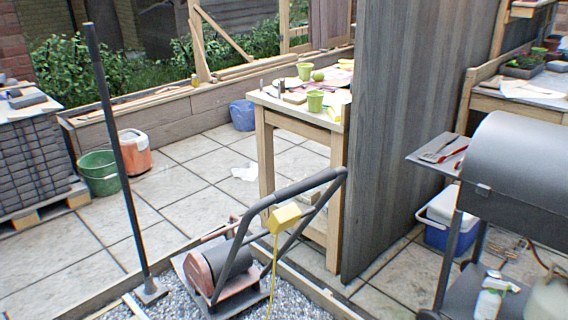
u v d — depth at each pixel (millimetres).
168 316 1840
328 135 1807
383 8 1476
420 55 1784
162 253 2290
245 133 3763
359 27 1450
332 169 1156
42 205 2526
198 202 2750
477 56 2281
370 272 2118
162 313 1857
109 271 2170
